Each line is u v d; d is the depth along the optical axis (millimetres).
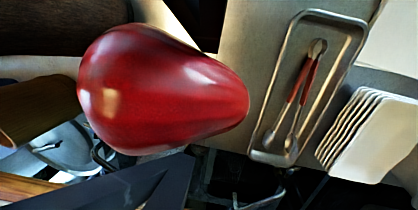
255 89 288
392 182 371
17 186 199
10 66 308
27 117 229
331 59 252
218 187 772
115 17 193
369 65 242
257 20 235
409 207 467
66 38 153
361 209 478
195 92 55
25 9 115
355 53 228
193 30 60
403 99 225
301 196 922
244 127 331
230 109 66
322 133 322
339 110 294
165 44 53
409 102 208
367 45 229
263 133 333
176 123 54
